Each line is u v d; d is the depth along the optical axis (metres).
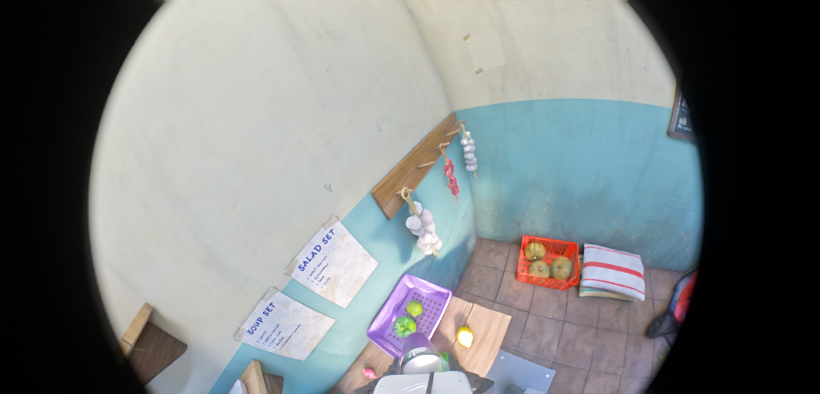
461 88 0.706
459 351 0.383
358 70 0.376
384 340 0.495
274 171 0.277
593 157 0.444
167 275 0.103
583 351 0.372
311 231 0.355
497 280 1.129
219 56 0.121
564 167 0.607
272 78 0.225
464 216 1.109
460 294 1.203
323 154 0.355
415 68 0.557
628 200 0.351
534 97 0.504
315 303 0.368
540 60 0.364
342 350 0.439
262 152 0.252
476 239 1.484
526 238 1.093
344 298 0.434
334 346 0.414
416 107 0.588
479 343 0.374
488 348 0.348
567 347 0.469
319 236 0.367
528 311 0.818
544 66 0.371
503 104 0.634
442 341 0.433
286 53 0.225
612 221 0.488
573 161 0.547
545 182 0.749
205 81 0.121
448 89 0.751
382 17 0.380
